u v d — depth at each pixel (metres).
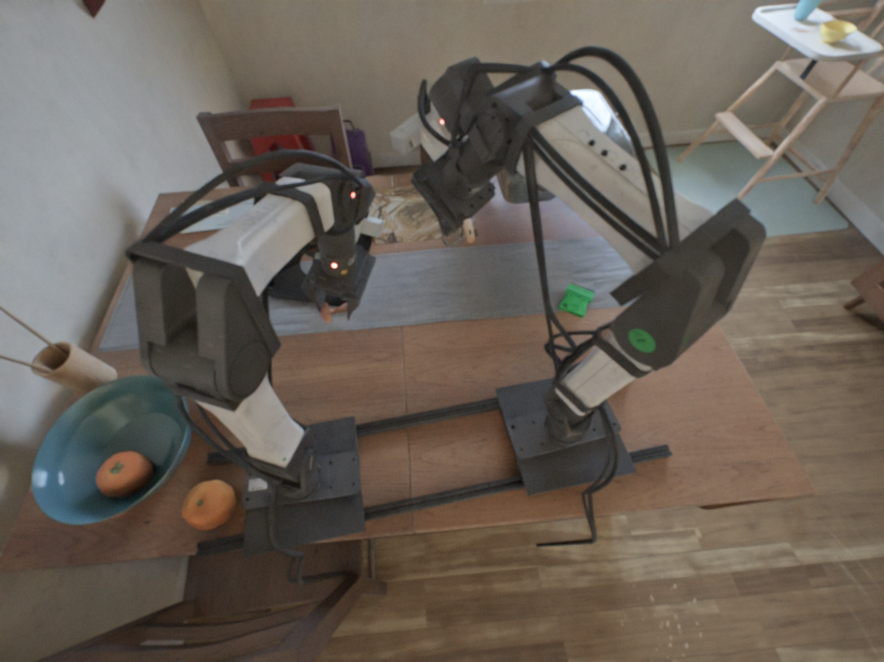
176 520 0.647
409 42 1.790
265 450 0.470
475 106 0.393
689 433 0.699
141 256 0.329
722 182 2.165
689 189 2.142
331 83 1.914
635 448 0.687
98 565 0.897
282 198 0.405
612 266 0.911
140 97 1.184
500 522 0.631
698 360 0.776
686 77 2.037
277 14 1.658
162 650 0.550
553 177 0.359
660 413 0.720
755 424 0.704
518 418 0.686
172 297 0.320
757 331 1.652
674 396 0.737
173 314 0.325
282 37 1.731
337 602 0.627
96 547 0.629
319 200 0.427
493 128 0.370
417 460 0.687
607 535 1.262
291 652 0.435
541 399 0.714
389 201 1.058
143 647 0.570
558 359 0.559
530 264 0.922
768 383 1.525
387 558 1.245
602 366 0.454
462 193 0.510
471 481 0.666
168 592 1.119
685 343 0.323
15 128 0.791
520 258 0.933
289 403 0.752
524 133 0.335
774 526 1.261
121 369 0.804
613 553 1.234
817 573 1.190
